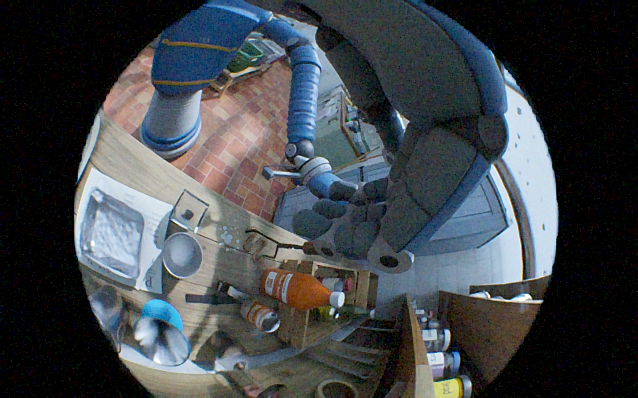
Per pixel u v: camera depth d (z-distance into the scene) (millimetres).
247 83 1208
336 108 1743
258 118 1417
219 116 965
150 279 117
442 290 630
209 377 91
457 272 644
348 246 79
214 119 923
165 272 157
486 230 332
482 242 468
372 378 187
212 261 262
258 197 1376
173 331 97
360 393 130
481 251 539
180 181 211
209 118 873
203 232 256
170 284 159
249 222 370
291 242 501
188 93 312
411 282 866
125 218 82
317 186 303
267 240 415
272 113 1630
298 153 318
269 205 1488
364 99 77
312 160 308
